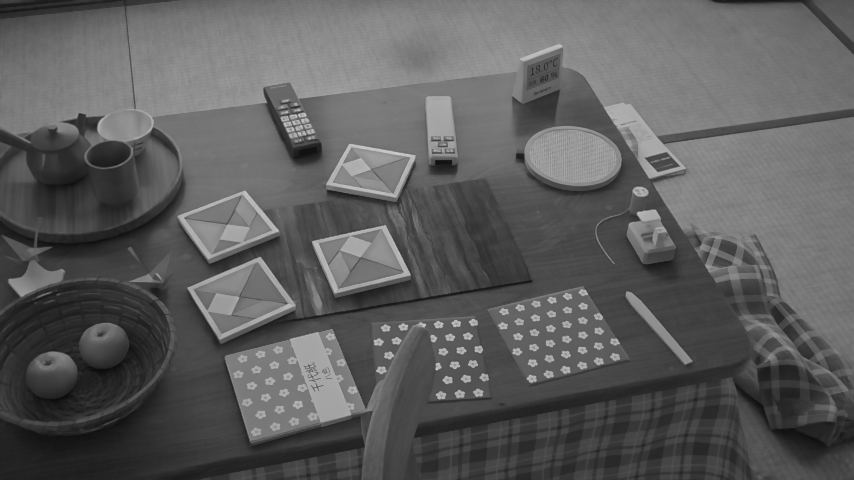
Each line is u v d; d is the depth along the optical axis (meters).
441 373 1.448
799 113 2.589
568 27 2.851
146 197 1.688
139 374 1.426
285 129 1.804
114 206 1.664
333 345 1.470
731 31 2.856
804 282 2.160
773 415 1.871
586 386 1.438
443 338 1.495
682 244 1.650
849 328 2.070
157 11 2.858
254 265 1.572
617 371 1.459
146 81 2.619
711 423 1.563
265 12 2.868
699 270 1.608
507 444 1.497
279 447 1.353
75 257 1.596
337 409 1.388
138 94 2.578
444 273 1.586
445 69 2.690
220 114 1.867
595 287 1.576
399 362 0.943
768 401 1.875
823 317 2.089
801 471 1.822
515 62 2.721
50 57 2.685
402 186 1.722
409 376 0.951
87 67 2.657
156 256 1.602
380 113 1.881
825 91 2.660
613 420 1.524
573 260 1.618
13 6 2.857
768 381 1.862
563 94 1.937
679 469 1.605
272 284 1.542
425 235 1.646
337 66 2.688
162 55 2.704
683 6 2.945
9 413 1.347
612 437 1.545
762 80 2.689
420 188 1.729
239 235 1.620
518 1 2.943
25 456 1.333
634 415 1.527
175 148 1.757
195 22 2.823
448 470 1.496
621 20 2.883
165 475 1.323
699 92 2.643
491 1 2.940
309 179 1.743
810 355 1.969
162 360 1.412
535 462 1.537
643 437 1.561
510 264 1.604
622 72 2.700
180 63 2.680
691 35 2.836
